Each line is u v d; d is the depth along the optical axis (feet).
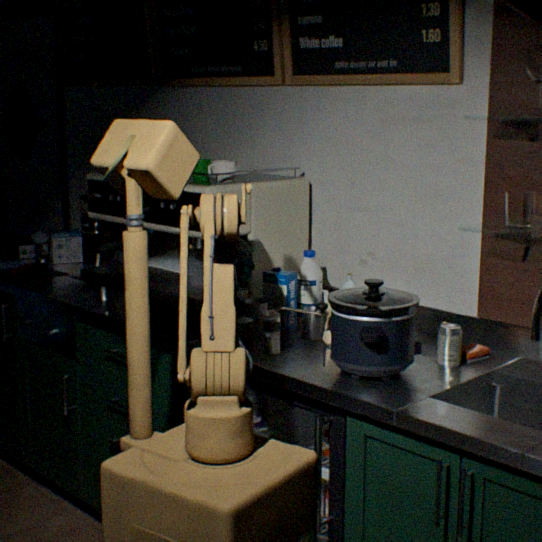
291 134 9.922
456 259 8.521
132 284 5.978
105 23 12.025
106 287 9.831
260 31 9.882
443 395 7.135
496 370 7.660
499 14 7.728
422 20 8.277
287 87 9.864
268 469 5.800
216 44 10.475
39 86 14.184
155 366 9.106
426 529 6.757
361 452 7.113
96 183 9.930
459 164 8.343
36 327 10.607
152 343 9.086
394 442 6.838
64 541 10.334
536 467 5.821
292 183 9.379
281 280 8.742
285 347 8.330
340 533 7.498
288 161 10.018
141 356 6.090
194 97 11.084
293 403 7.702
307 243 9.698
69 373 10.457
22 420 11.559
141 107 11.940
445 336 7.656
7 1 14.204
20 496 11.488
